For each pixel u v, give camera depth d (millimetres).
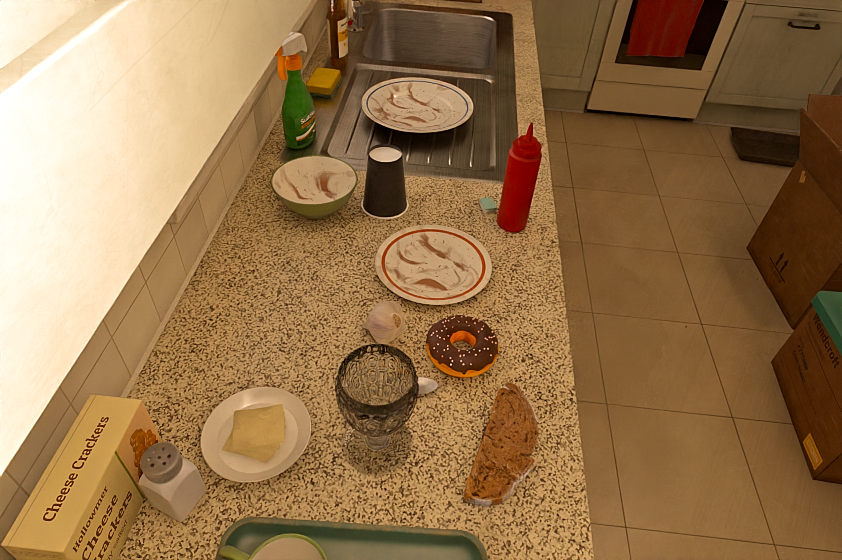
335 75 1415
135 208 179
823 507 1684
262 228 1048
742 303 2265
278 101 1332
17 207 130
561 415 798
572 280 2312
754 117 3213
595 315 2182
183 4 196
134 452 654
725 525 1633
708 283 2336
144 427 671
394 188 1050
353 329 890
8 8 131
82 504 571
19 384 136
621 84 3116
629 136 3130
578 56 3034
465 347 875
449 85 1429
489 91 1476
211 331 874
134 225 179
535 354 871
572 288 2280
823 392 1745
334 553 647
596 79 3104
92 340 703
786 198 2248
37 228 137
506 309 934
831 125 2165
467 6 1876
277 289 942
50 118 137
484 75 1524
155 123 185
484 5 1889
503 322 914
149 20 176
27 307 136
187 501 665
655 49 2901
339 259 999
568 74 3105
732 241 2534
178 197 206
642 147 3056
